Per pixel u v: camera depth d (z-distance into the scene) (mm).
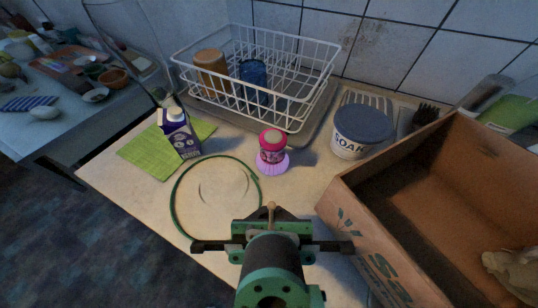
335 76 561
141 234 1129
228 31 625
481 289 254
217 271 275
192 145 369
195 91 538
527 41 340
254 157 400
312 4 456
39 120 679
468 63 399
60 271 1017
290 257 148
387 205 326
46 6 1088
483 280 260
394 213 317
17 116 693
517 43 347
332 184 235
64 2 967
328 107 497
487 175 290
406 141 265
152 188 357
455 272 266
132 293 957
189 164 390
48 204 1248
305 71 572
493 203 298
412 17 389
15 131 646
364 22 433
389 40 435
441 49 403
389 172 366
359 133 328
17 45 939
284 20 514
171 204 333
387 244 187
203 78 439
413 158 385
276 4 494
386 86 513
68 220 1183
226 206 335
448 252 281
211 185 360
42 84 818
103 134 780
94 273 1010
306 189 354
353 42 474
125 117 832
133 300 939
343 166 384
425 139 345
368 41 456
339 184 221
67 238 1118
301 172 376
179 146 359
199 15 633
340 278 269
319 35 499
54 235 1129
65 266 1031
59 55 964
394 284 204
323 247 193
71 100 748
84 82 744
